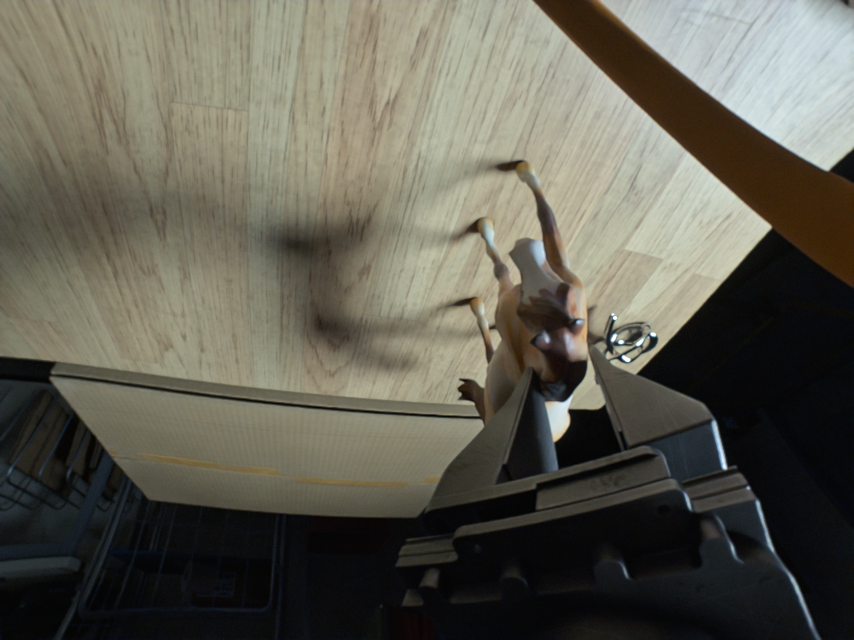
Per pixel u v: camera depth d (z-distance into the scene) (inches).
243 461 19.56
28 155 7.79
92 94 7.09
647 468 3.02
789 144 9.27
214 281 11.23
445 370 15.40
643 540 2.76
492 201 10.19
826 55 7.72
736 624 2.46
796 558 98.77
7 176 8.08
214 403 15.32
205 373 14.41
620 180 9.94
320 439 18.01
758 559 2.33
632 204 10.52
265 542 79.63
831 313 78.73
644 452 3.16
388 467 20.94
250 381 14.97
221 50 6.91
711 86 8.09
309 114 8.14
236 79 7.37
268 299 11.96
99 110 7.33
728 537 2.55
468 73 7.81
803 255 63.61
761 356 89.58
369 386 15.77
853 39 7.55
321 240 10.61
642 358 16.29
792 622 2.34
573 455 116.88
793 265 65.39
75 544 49.48
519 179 9.78
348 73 7.60
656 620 2.58
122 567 66.38
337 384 15.50
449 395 16.75
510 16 6.99
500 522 3.19
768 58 7.67
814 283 70.01
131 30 6.40
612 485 3.05
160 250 10.21
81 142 7.75
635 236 11.37
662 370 87.53
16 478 72.32
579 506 2.94
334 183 9.44
